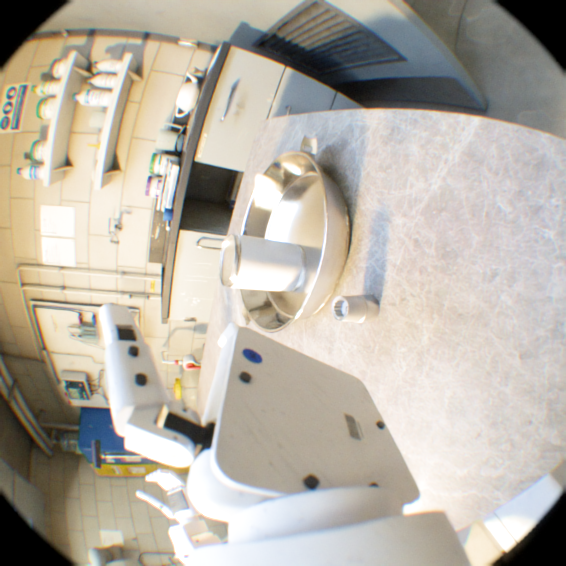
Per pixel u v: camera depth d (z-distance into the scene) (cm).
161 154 111.8
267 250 35.8
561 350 9.6
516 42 37.1
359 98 120.9
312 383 10.4
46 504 108.2
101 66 68.6
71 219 112.8
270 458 5.6
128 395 5.9
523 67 40.3
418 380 20.5
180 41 86.1
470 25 52.3
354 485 5.7
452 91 63.2
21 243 101.3
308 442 6.8
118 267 141.3
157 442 5.4
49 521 93.2
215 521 187.0
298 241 40.5
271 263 35.7
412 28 39.7
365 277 28.0
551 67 29.0
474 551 24.6
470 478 13.2
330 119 35.0
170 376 205.6
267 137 57.2
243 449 5.5
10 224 92.3
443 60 47.7
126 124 102.5
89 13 41.5
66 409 174.5
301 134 42.7
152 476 45.2
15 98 57.6
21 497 71.0
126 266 143.8
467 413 15.5
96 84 72.9
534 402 10.7
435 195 20.3
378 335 25.6
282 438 6.5
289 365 10.9
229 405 6.7
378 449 7.9
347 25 52.0
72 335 139.3
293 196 42.9
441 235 19.8
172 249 90.7
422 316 21.1
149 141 113.2
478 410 14.7
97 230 124.2
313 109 84.5
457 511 12.7
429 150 20.5
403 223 23.7
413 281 22.4
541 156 10.7
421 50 48.6
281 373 9.9
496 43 45.8
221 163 83.6
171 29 72.1
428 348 20.2
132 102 97.6
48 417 168.7
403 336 22.8
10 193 84.4
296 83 76.4
